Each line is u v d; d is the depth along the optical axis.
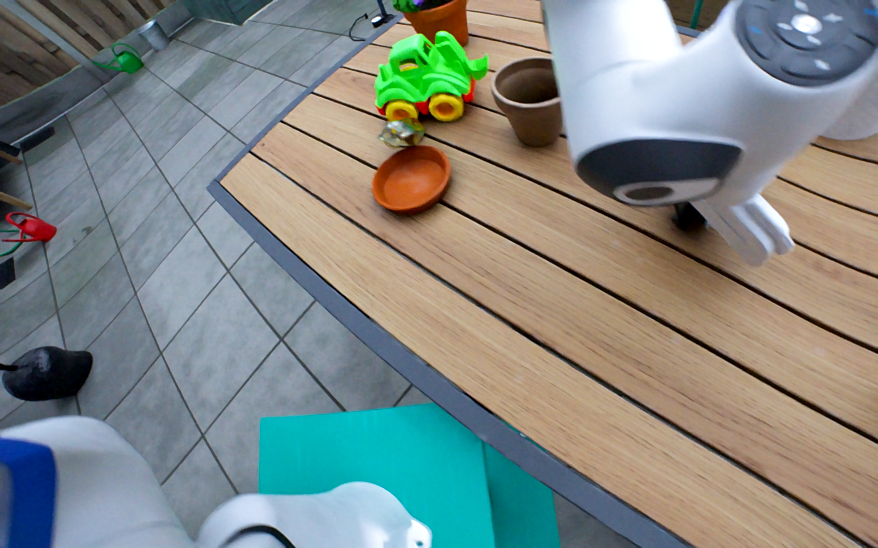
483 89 0.669
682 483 0.324
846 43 0.150
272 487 0.485
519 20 0.767
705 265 0.437
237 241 1.699
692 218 0.433
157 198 2.112
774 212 0.315
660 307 0.420
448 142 0.623
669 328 0.418
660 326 0.409
